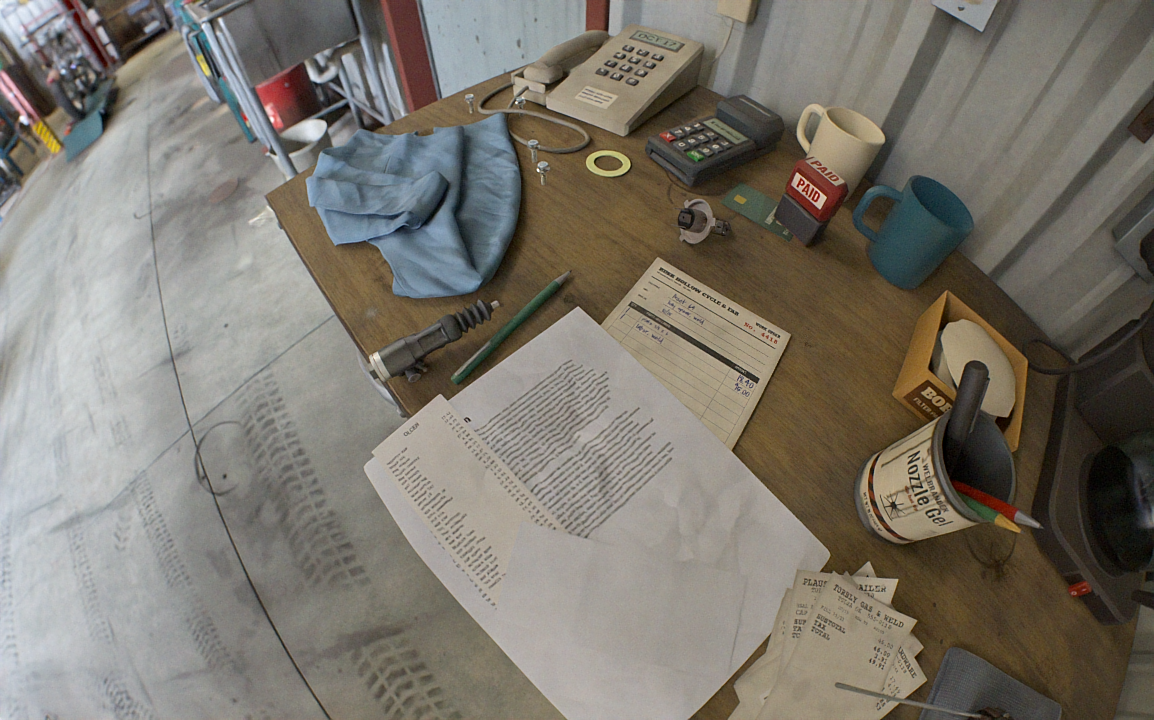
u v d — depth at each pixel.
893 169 0.455
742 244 0.399
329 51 1.782
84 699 0.644
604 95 0.491
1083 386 0.254
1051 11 0.179
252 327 1.290
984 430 0.208
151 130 2.326
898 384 0.313
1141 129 0.154
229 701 0.738
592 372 0.331
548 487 0.290
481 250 0.387
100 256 1.588
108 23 4.128
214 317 1.321
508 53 1.031
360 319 0.364
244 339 1.267
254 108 1.071
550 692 0.241
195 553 0.924
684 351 0.340
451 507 0.283
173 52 3.739
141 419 1.123
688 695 0.221
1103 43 0.154
